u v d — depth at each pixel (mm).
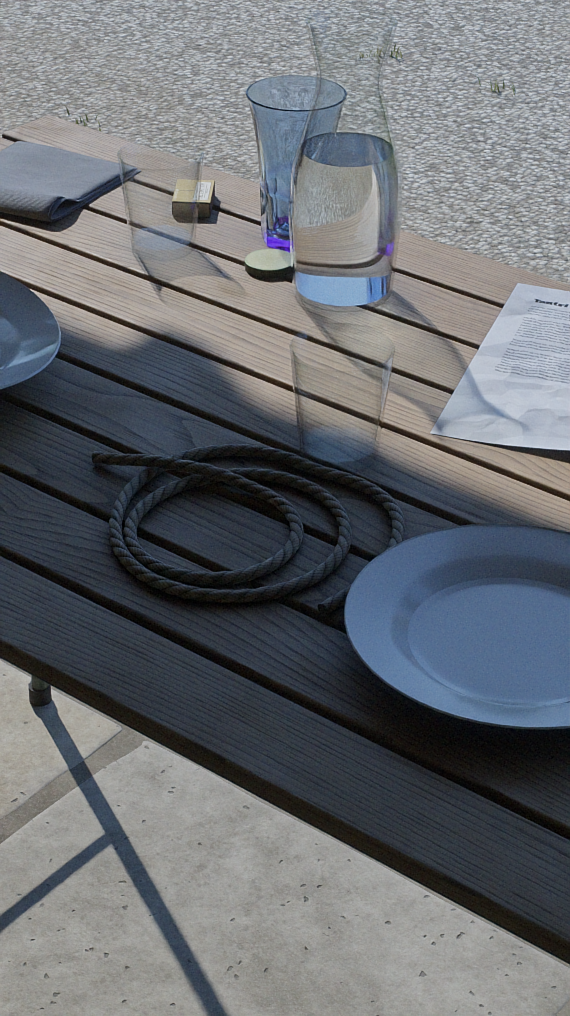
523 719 1118
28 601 1244
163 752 2229
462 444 1425
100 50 4296
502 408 1472
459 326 1589
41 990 1913
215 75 4173
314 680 1178
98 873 2055
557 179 3714
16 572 1272
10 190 1769
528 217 3558
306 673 1184
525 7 4618
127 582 1265
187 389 1489
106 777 2190
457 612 1234
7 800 2152
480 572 1265
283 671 1186
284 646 1208
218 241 1724
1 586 1258
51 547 1298
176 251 1704
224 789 2175
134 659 1193
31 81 4118
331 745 1126
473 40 4400
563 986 1930
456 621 1225
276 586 1248
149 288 1640
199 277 1660
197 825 2123
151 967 1942
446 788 1095
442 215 3558
